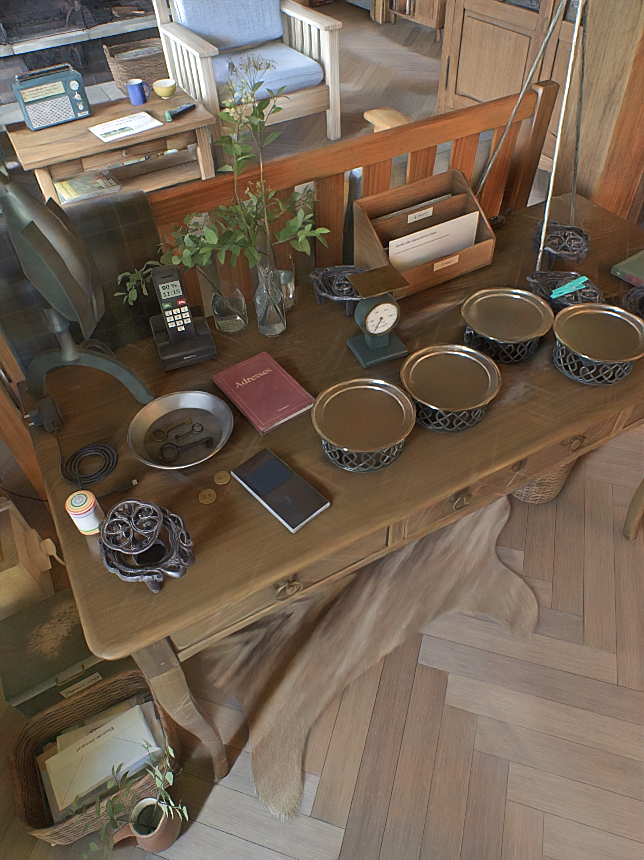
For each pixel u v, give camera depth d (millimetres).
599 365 1041
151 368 1099
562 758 1319
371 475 905
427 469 907
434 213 1230
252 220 1085
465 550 1670
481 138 1661
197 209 1339
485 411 970
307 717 1395
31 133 2834
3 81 4263
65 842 1254
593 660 1458
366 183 1522
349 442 872
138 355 1126
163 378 1079
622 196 1649
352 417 906
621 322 1023
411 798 1283
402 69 4409
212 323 1181
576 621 1526
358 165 1462
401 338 1119
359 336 1111
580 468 1853
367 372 1061
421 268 1175
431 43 4788
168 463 937
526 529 1718
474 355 982
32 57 4227
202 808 1291
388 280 996
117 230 1252
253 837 1251
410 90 4112
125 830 1158
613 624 1516
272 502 870
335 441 871
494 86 3007
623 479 1816
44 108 2802
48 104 2801
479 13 2924
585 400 986
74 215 1214
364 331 1044
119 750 1330
